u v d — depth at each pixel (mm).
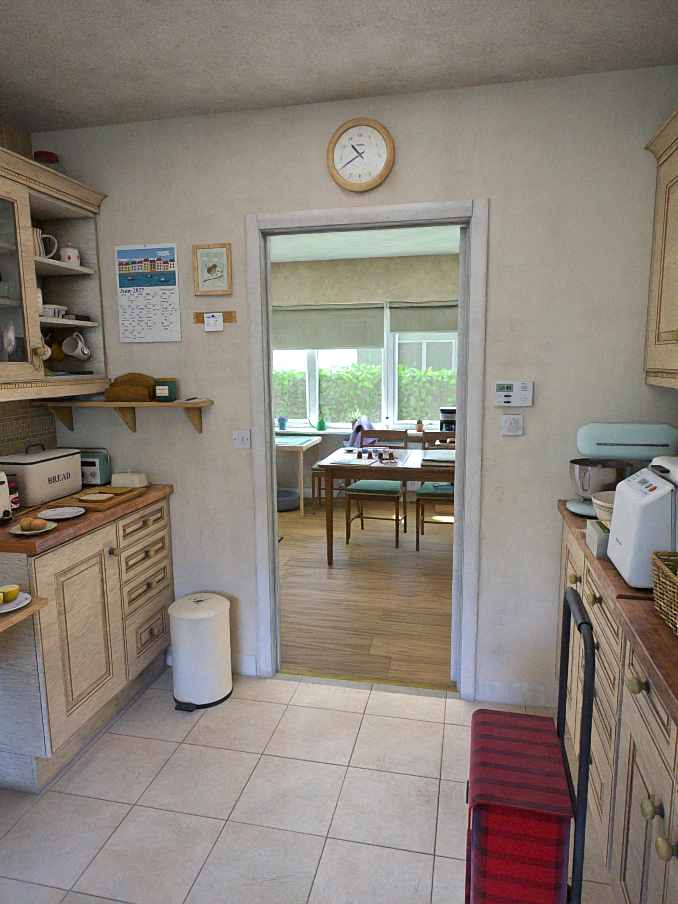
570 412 2318
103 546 2258
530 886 1181
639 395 2255
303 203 2416
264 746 2284
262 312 2523
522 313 2300
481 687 2563
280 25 1801
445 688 2668
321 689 2676
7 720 2012
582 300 2247
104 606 2285
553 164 2197
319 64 2041
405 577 4042
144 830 1880
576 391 2302
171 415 2689
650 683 1218
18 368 2159
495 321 2326
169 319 2611
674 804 1068
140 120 2498
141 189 2555
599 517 1898
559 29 1839
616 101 2122
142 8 1708
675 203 1917
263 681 2747
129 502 2397
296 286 6102
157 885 1682
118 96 2270
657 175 2117
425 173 2298
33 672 1957
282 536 5015
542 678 2506
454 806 1967
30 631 1933
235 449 2647
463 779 2094
